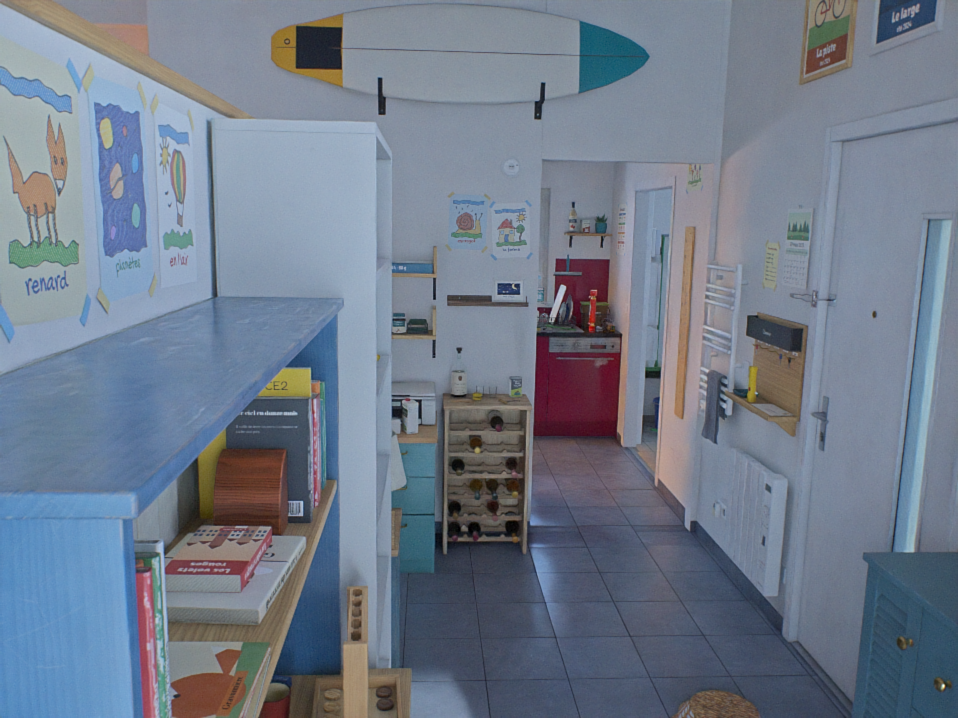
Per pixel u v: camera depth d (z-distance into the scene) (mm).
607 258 7287
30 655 496
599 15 4360
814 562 3461
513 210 4506
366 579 1772
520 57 4283
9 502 471
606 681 3278
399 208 4468
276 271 1649
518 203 4501
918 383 2809
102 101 1089
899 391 2849
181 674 899
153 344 1008
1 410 660
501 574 4249
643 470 6086
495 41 4276
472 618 3774
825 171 3309
